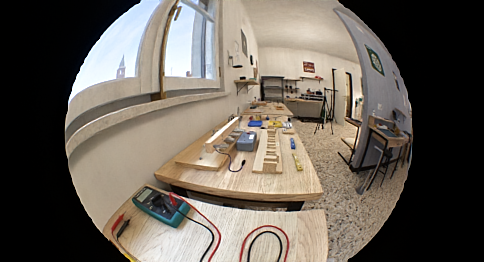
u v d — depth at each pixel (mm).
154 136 373
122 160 240
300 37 2531
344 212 732
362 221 456
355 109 3732
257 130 722
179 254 117
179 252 123
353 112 3852
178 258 105
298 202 290
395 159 875
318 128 3170
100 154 163
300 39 2683
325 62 3517
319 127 3394
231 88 1181
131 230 126
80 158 78
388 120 783
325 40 2205
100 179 145
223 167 387
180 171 363
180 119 511
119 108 276
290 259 106
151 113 352
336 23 979
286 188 281
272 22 1908
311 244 128
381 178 846
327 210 852
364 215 516
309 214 208
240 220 220
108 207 134
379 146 1040
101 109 199
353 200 822
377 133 826
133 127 284
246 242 165
